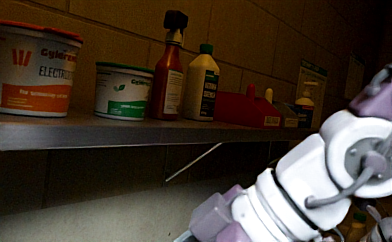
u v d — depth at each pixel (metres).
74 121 0.458
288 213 0.282
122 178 0.824
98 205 0.778
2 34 0.427
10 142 0.369
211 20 1.014
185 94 0.844
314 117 1.830
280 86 1.450
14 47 0.427
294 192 0.285
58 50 0.452
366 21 2.415
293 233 0.289
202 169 1.082
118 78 0.561
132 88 0.569
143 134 0.523
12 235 0.632
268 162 1.449
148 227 0.920
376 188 0.267
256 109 0.872
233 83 1.156
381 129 0.260
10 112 0.435
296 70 1.560
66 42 0.457
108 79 0.564
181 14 0.722
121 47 0.769
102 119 0.538
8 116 0.415
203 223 0.313
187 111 0.834
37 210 0.664
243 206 0.307
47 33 0.436
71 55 0.474
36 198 0.659
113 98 0.564
